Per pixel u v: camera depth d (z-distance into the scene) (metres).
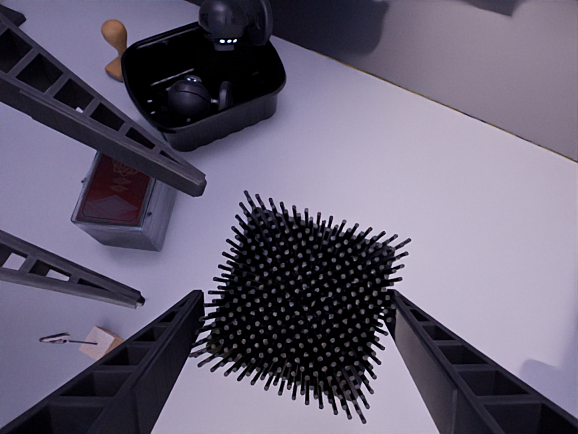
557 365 0.379
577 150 0.480
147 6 0.582
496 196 0.464
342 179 0.462
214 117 0.413
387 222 0.440
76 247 0.407
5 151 0.455
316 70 0.540
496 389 0.098
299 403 0.353
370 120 0.505
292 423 0.345
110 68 0.499
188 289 0.394
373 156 0.480
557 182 0.478
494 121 0.506
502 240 0.438
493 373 0.098
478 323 0.394
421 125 0.506
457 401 0.090
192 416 0.343
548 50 0.396
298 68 0.540
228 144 0.476
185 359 0.133
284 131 0.489
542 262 0.428
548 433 0.082
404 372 0.369
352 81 0.534
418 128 0.504
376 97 0.523
